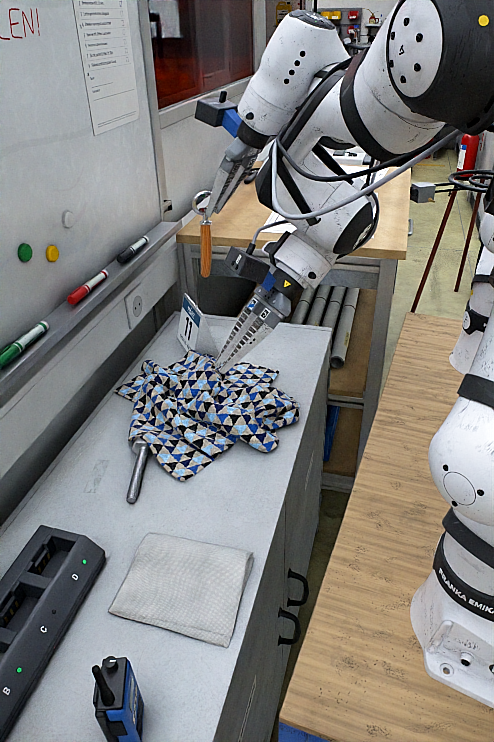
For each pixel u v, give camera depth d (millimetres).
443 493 448
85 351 1076
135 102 1161
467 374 457
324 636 665
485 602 555
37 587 710
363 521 816
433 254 2735
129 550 820
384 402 1061
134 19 1107
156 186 1325
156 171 1311
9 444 878
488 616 561
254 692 870
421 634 648
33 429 938
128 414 1102
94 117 1016
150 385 1081
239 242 1380
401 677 618
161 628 712
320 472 1607
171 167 1544
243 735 817
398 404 1054
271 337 1344
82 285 1019
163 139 1467
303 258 838
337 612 692
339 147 799
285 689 1387
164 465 958
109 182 1107
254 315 903
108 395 1159
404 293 3315
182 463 971
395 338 2867
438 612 608
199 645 691
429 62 363
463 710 583
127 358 1431
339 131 599
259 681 911
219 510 883
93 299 999
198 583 759
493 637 568
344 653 645
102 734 601
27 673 632
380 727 573
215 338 1348
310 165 746
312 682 617
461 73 353
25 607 719
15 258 856
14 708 604
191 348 1258
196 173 1739
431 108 388
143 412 1080
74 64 932
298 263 840
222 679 653
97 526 860
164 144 1477
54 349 998
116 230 1162
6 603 699
